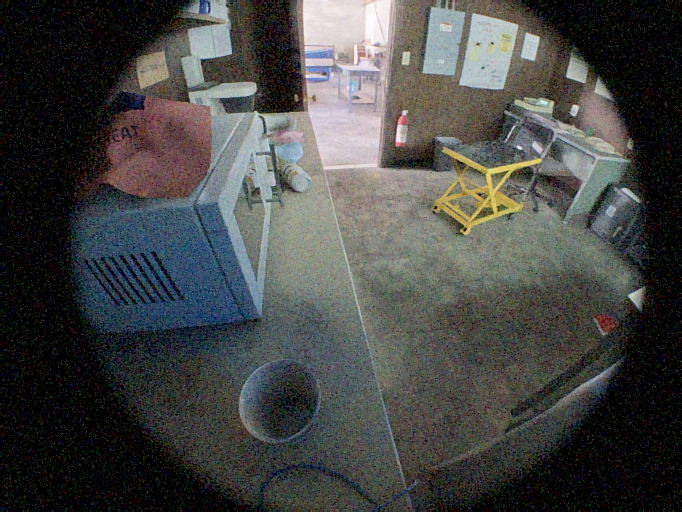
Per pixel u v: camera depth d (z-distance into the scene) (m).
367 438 0.323
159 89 0.756
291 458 0.299
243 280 0.378
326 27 10.472
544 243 2.107
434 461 0.952
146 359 0.382
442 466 0.775
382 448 0.314
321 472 0.289
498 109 2.936
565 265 1.898
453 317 1.518
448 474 0.727
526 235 2.185
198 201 0.290
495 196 2.485
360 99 5.387
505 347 1.365
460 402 1.143
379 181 2.859
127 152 0.320
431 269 1.824
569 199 2.775
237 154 0.403
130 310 0.368
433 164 3.149
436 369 1.271
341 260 0.588
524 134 2.292
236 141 0.451
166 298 0.368
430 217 2.338
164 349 0.400
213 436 0.309
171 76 0.838
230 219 0.331
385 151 3.000
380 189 2.716
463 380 1.226
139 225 0.283
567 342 1.377
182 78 0.936
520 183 3.006
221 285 0.375
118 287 0.334
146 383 0.351
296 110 2.521
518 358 1.312
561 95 2.693
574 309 1.565
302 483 0.277
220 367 0.387
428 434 1.037
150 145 0.327
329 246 0.625
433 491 0.861
